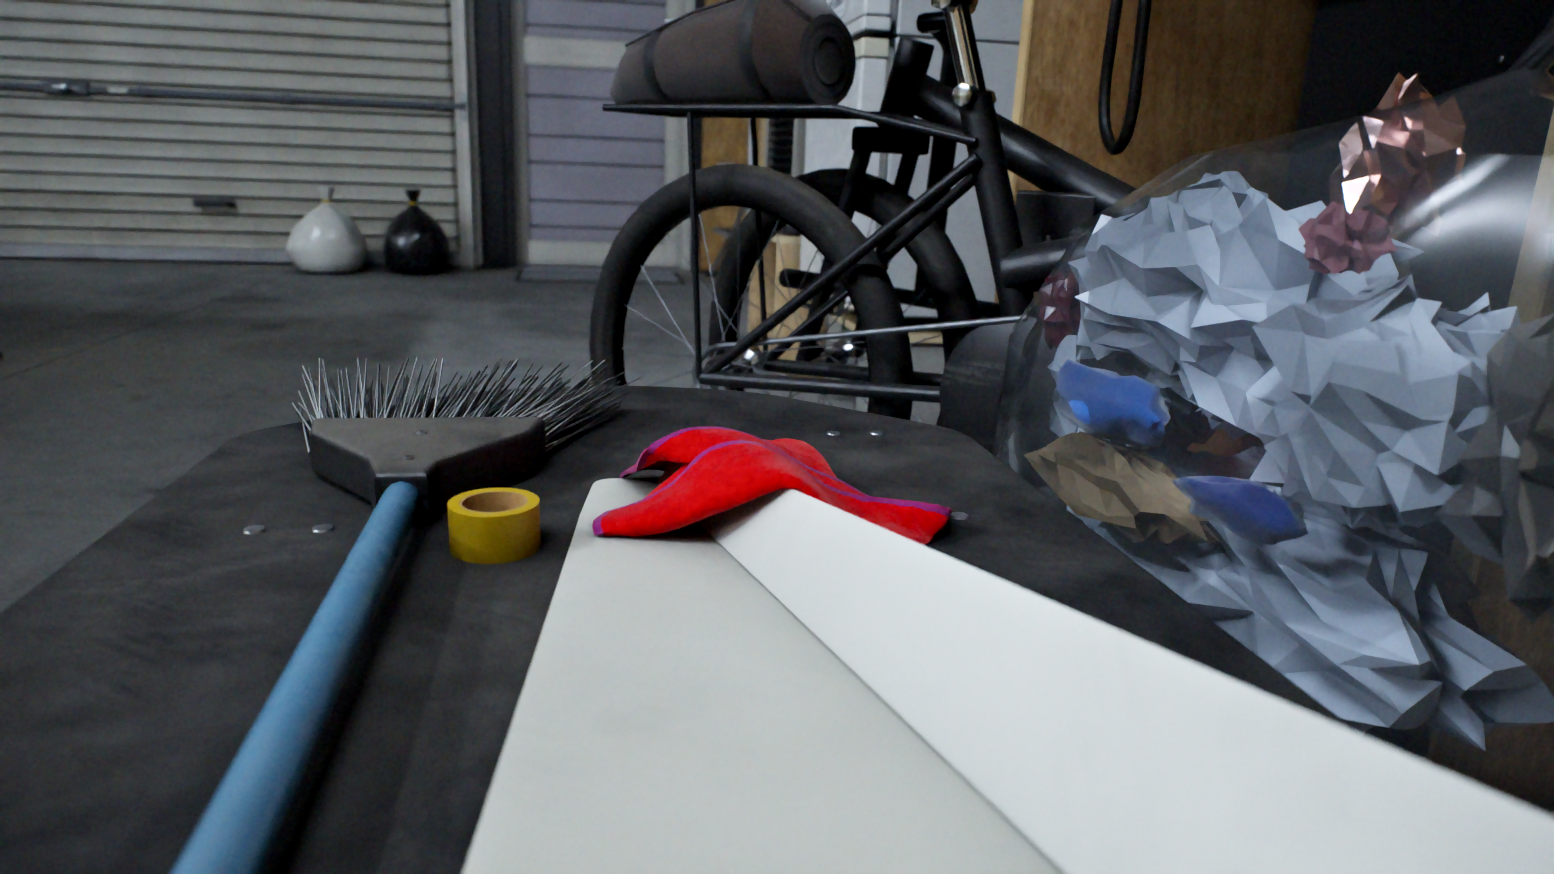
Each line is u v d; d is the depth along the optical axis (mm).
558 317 3243
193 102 4155
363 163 4326
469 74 4336
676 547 494
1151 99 1409
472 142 4411
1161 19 1381
